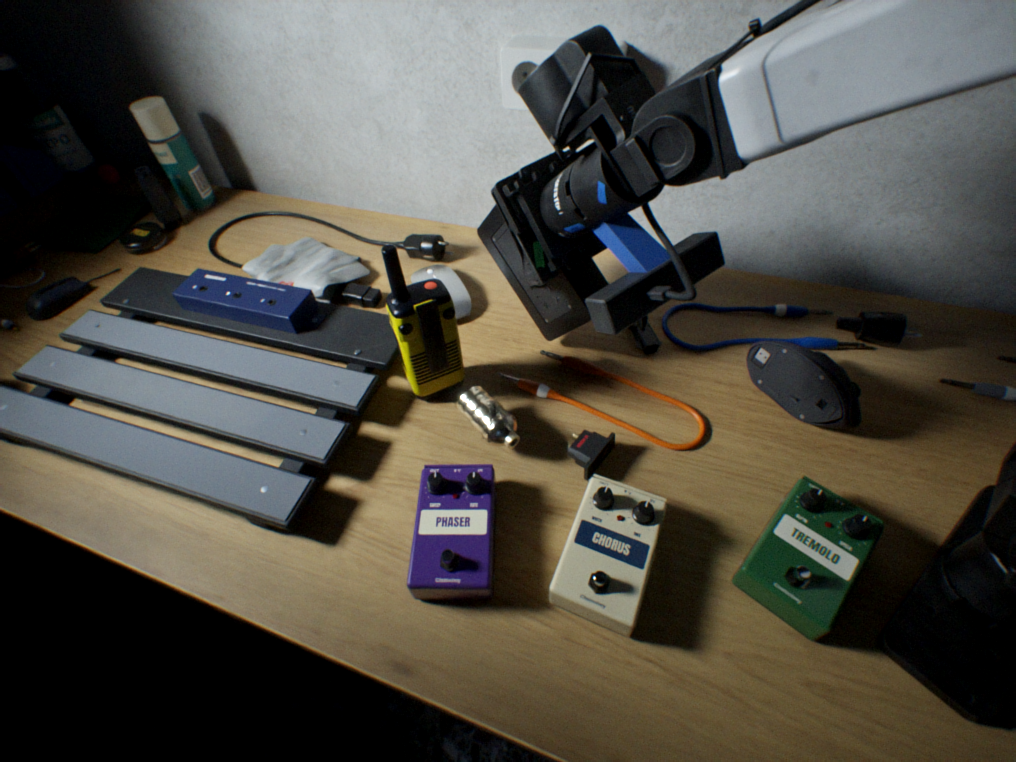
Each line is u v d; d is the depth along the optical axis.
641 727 0.367
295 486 0.472
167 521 0.497
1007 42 0.208
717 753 0.355
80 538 0.490
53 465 0.549
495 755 1.057
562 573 0.405
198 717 1.136
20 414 0.551
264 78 0.744
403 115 0.708
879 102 0.247
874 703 0.367
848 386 0.481
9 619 1.303
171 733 1.120
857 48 0.240
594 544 0.419
